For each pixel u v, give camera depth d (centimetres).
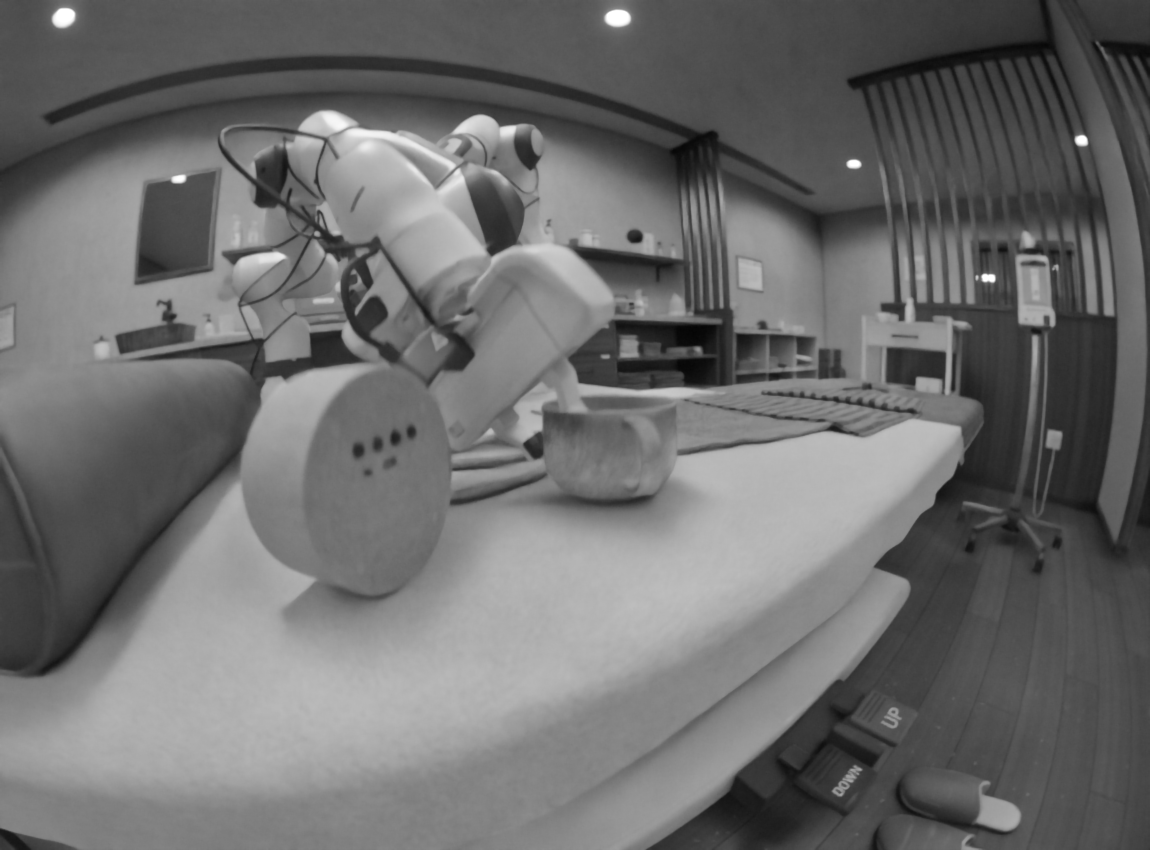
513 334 27.7
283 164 45.5
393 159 28.1
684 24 147.8
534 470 35.7
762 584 18.4
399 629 15.8
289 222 43.8
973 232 133.4
